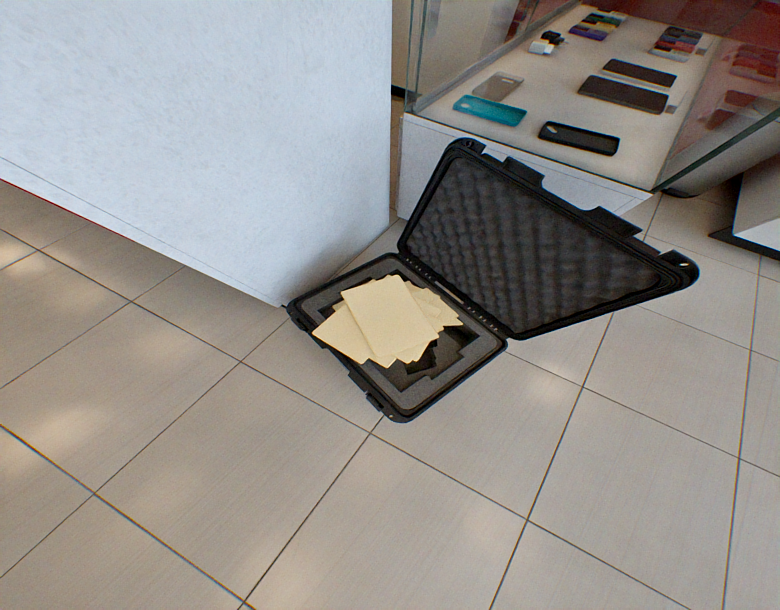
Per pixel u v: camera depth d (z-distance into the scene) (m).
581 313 0.472
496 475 0.607
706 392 0.729
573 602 0.516
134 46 0.201
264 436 0.616
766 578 0.550
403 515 0.563
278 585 0.502
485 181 0.457
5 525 0.519
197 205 0.325
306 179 0.449
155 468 0.576
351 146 0.487
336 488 0.578
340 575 0.514
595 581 0.532
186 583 0.496
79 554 0.506
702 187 1.047
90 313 0.729
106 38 0.189
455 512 0.571
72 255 0.811
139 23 0.196
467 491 0.590
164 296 0.766
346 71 0.370
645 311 0.841
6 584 0.482
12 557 0.499
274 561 0.519
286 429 0.626
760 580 0.548
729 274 0.934
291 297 0.701
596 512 0.586
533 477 0.610
